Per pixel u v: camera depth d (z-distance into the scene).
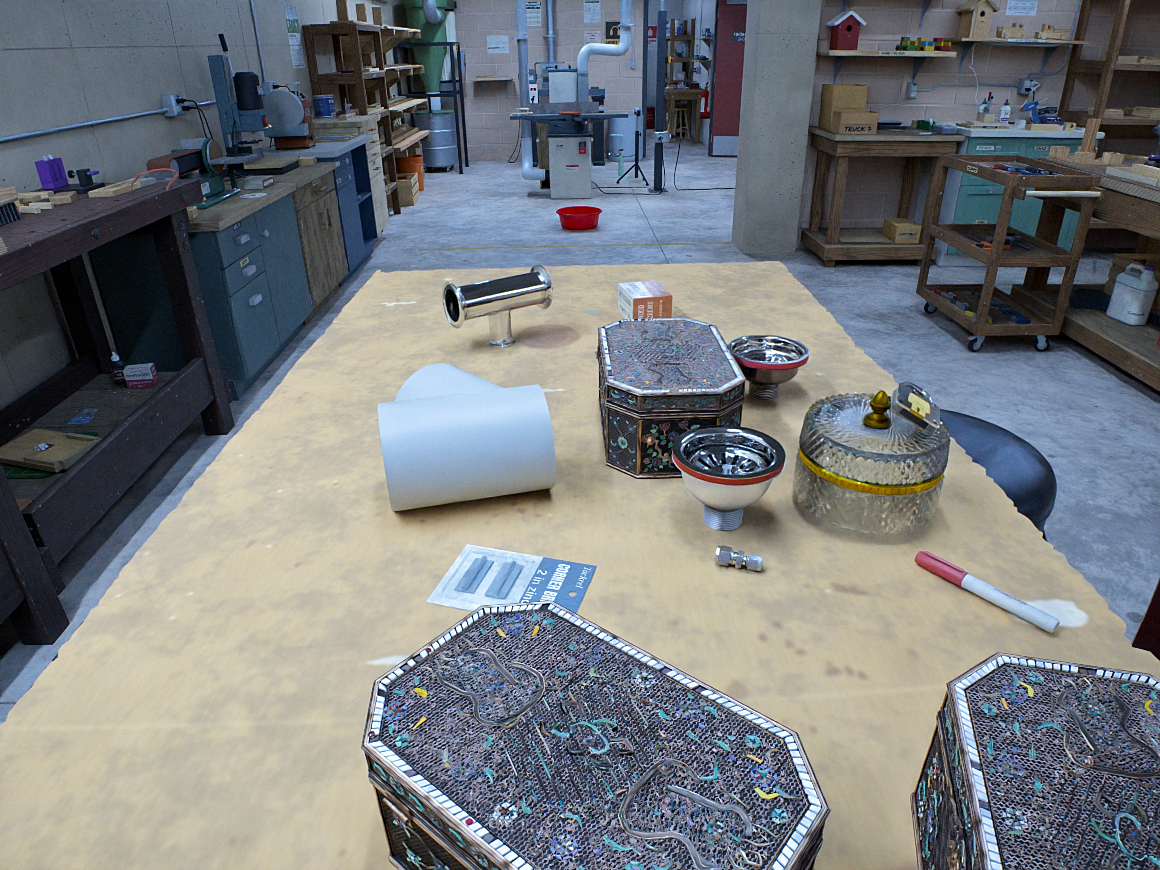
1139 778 0.387
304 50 5.653
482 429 0.787
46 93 2.760
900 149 4.773
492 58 9.725
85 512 2.137
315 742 0.556
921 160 5.352
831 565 0.736
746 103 5.238
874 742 0.547
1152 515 2.420
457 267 5.302
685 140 12.175
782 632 0.654
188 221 2.751
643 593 0.705
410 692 0.456
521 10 7.182
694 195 7.682
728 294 1.531
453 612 0.685
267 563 0.753
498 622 0.509
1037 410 3.135
